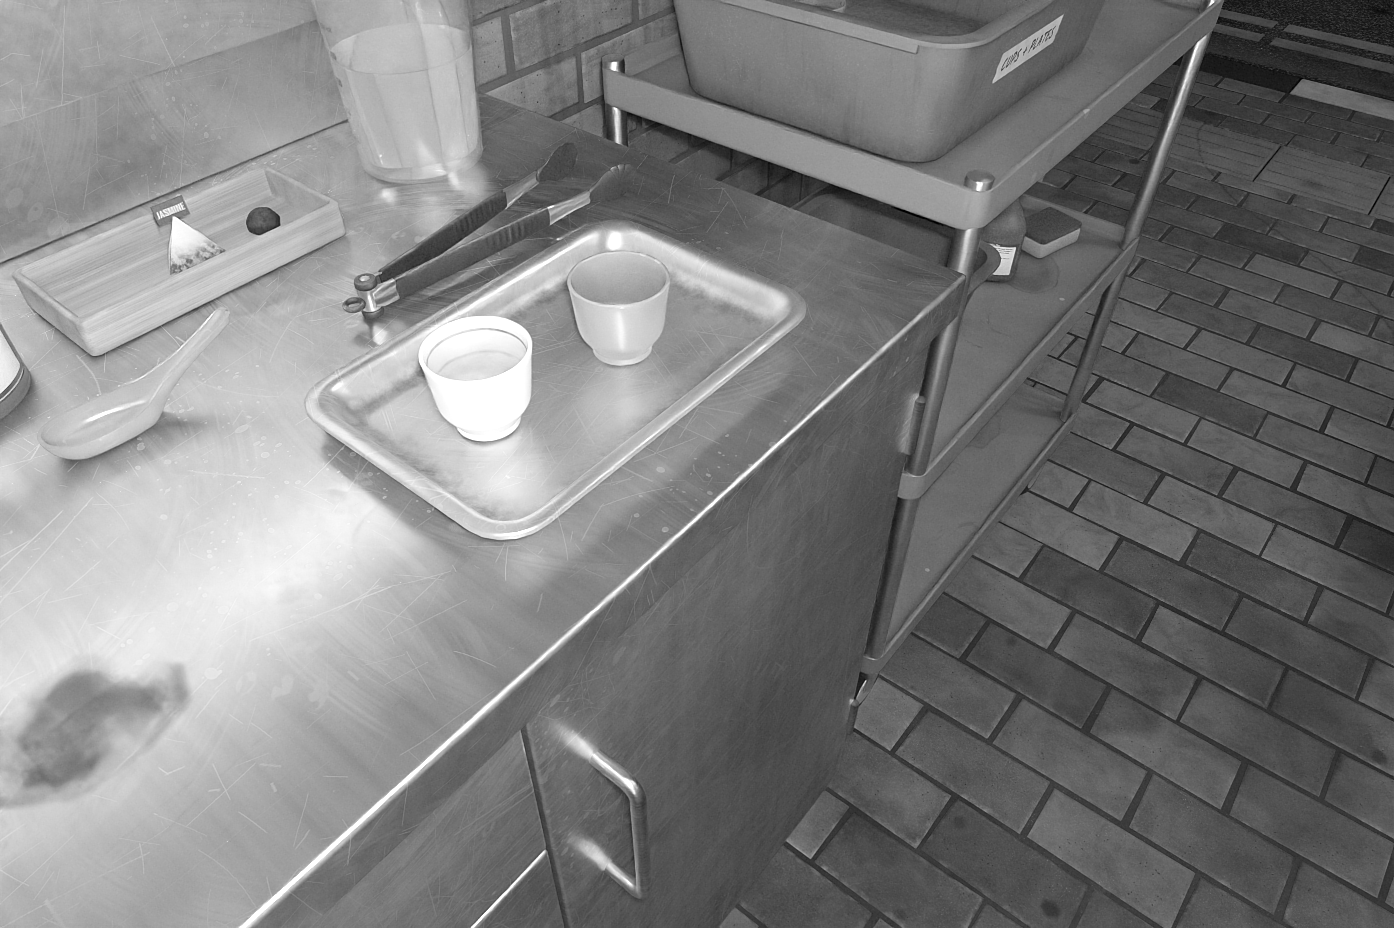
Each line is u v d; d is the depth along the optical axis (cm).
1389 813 134.2
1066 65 111.7
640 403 62.7
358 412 61.8
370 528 54.9
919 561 148.7
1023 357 128.6
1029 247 146.7
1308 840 131.7
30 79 71.0
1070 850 131.0
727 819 93.4
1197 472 184.5
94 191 78.8
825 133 96.9
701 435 60.5
